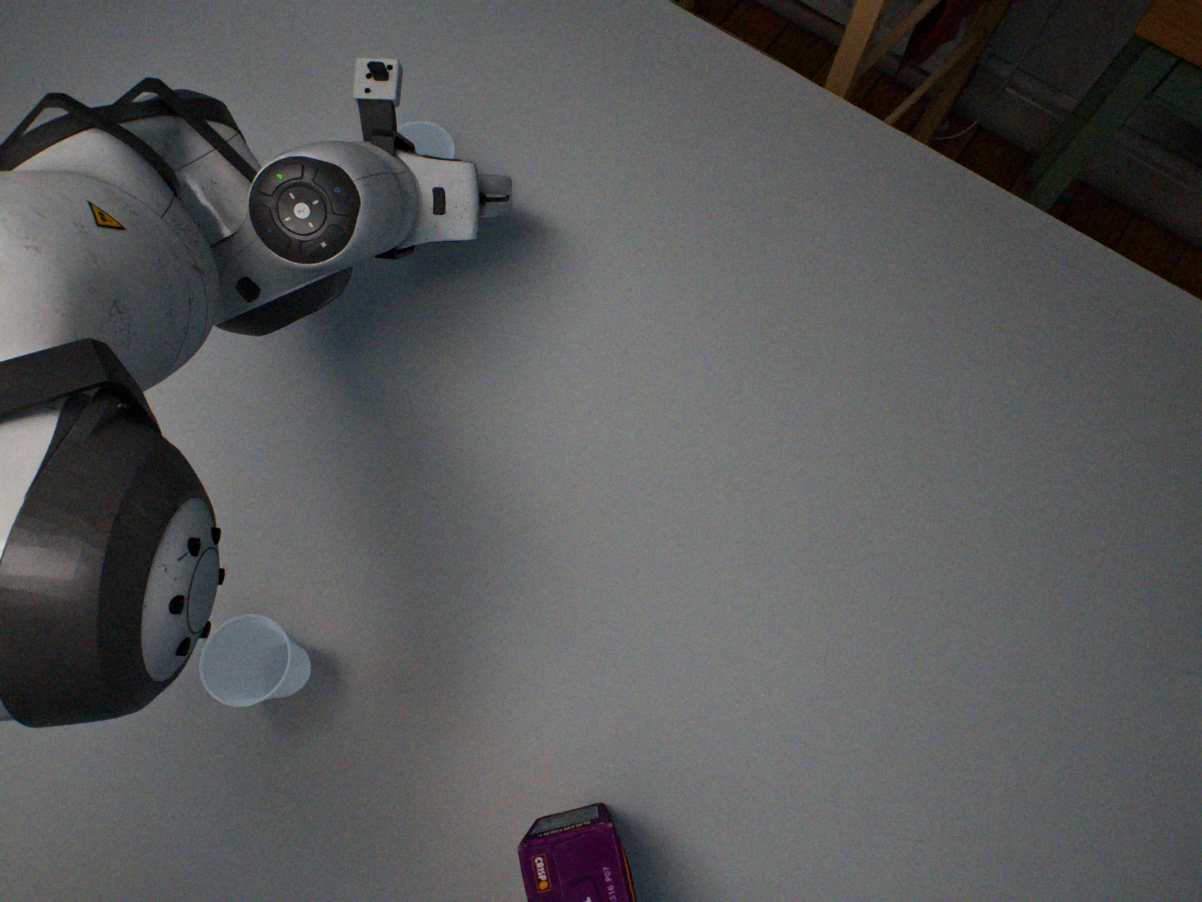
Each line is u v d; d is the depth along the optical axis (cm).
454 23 102.4
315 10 102.4
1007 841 74.5
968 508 84.4
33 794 73.3
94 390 34.0
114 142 45.1
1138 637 80.8
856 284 92.4
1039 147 191.2
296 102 97.9
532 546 81.8
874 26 99.0
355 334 88.5
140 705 30.5
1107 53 167.8
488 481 83.8
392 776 74.7
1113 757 77.1
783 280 92.3
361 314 89.3
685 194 95.5
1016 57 179.8
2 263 30.6
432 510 82.6
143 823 72.8
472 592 80.2
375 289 90.3
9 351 31.0
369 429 85.2
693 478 84.6
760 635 79.7
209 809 73.3
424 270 91.3
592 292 91.0
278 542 81.1
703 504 83.7
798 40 202.5
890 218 95.3
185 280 40.6
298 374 86.9
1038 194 148.3
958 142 194.2
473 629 79.0
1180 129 171.0
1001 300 92.3
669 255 92.8
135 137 47.0
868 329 90.6
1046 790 76.0
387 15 102.5
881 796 75.4
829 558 82.3
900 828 74.6
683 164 96.8
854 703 77.9
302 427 85.0
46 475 27.9
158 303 37.9
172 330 39.6
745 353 89.2
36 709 27.9
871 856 73.8
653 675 78.2
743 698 77.8
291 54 100.2
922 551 82.8
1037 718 78.0
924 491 84.9
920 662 79.3
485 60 100.8
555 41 102.0
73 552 27.0
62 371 29.7
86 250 33.8
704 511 83.5
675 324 90.1
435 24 102.3
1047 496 85.1
